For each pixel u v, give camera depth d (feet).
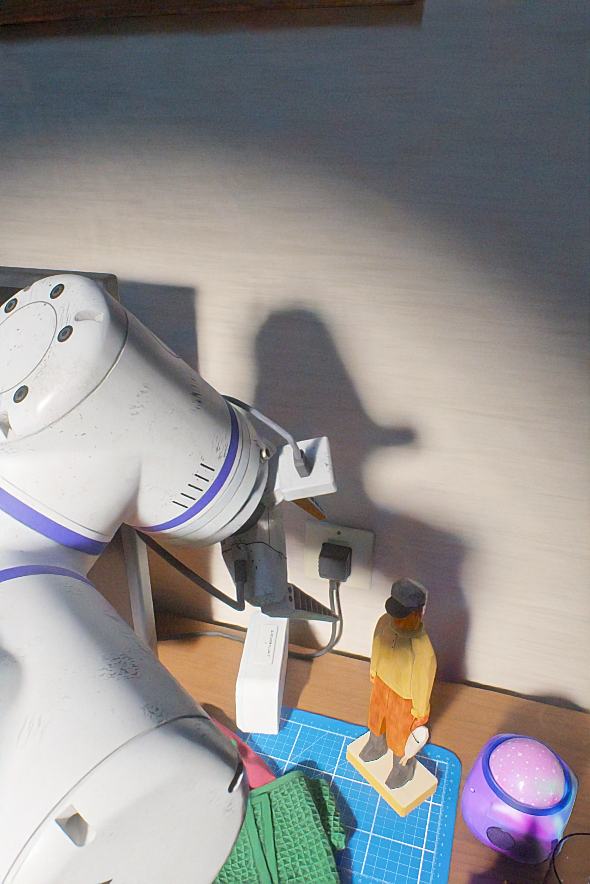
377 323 2.126
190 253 2.223
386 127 1.867
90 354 0.973
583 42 1.636
